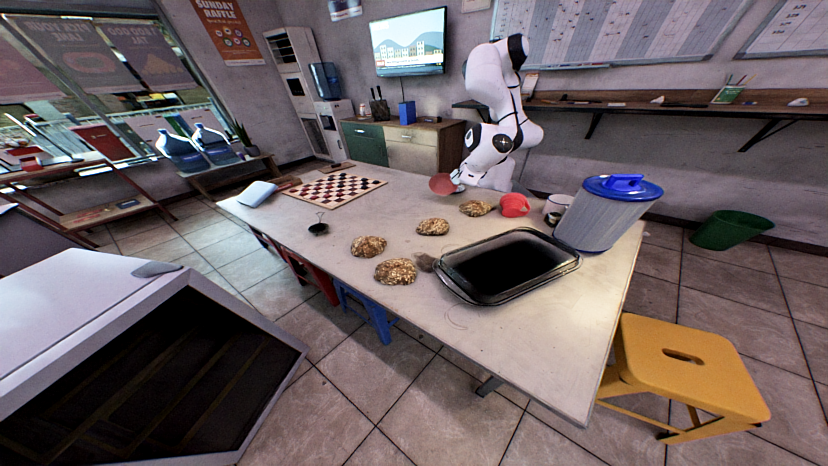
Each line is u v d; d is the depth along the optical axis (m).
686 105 1.213
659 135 1.512
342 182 1.201
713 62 1.216
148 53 2.156
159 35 2.151
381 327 1.041
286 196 1.126
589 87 1.548
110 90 2.107
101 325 0.458
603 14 1.305
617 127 1.603
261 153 2.889
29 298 0.530
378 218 0.910
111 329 0.467
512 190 1.195
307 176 1.326
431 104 2.267
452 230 0.815
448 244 0.754
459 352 0.476
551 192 2.175
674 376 0.636
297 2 2.350
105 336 0.460
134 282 0.552
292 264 1.390
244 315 0.760
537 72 1.649
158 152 2.465
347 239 0.810
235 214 1.010
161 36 2.161
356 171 1.343
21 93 1.822
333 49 2.481
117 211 2.079
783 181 1.349
